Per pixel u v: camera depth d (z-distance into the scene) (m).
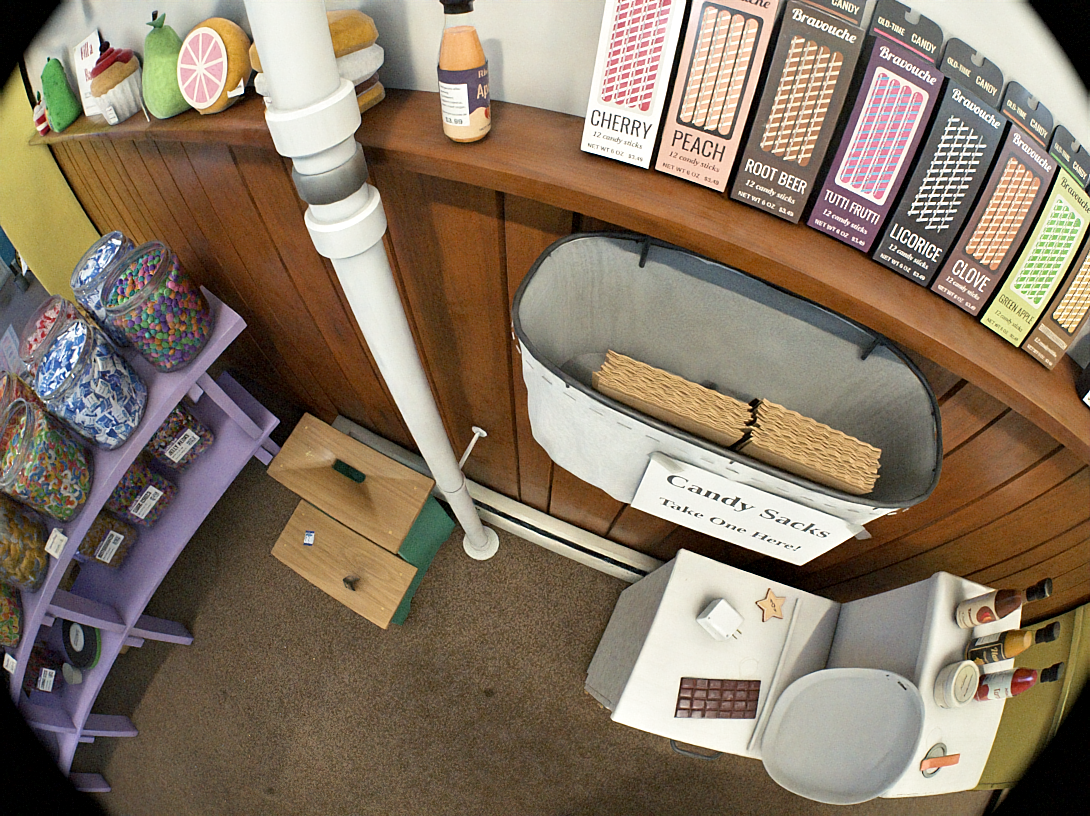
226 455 1.221
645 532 1.157
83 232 1.259
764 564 1.021
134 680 1.071
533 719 1.202
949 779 0.304
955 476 0.478
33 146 0.801
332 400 1.429
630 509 1.064
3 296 2.212
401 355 0.538
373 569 1.210
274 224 0.711
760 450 0.301
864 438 0.425
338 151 0.306
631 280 0.455
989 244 0.231
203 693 1.118
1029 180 0.180
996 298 0.249
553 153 0.345
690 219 0.308
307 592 1.373
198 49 0.363
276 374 1.538
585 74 0.345
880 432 0.400
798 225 0.314
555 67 0.349
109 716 0.867
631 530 1.189
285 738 1.088
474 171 0.346
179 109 0.444
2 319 2.053
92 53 0.452
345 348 1.017
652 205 0.314
